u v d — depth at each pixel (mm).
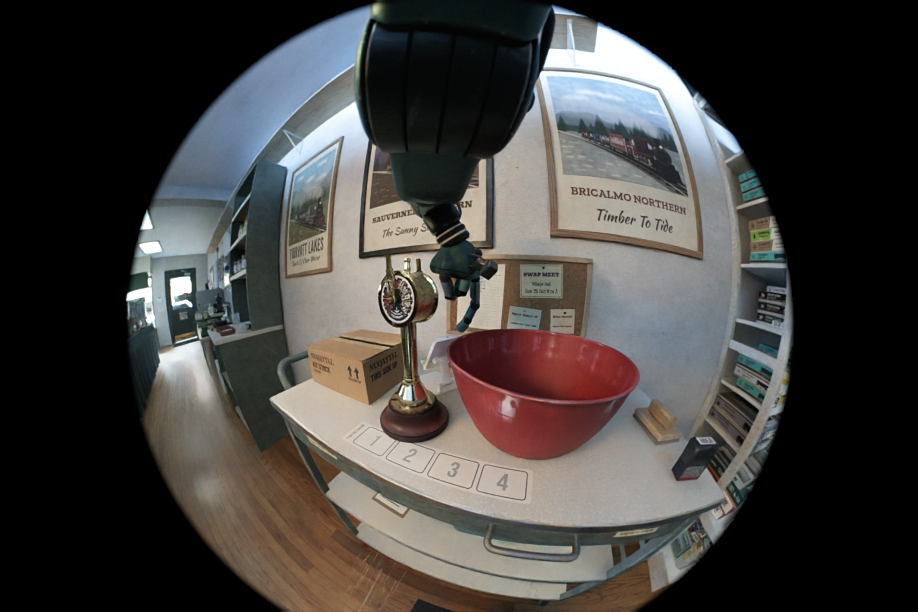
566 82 333
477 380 186
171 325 2028
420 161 104
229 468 589
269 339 1001
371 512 385
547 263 532
